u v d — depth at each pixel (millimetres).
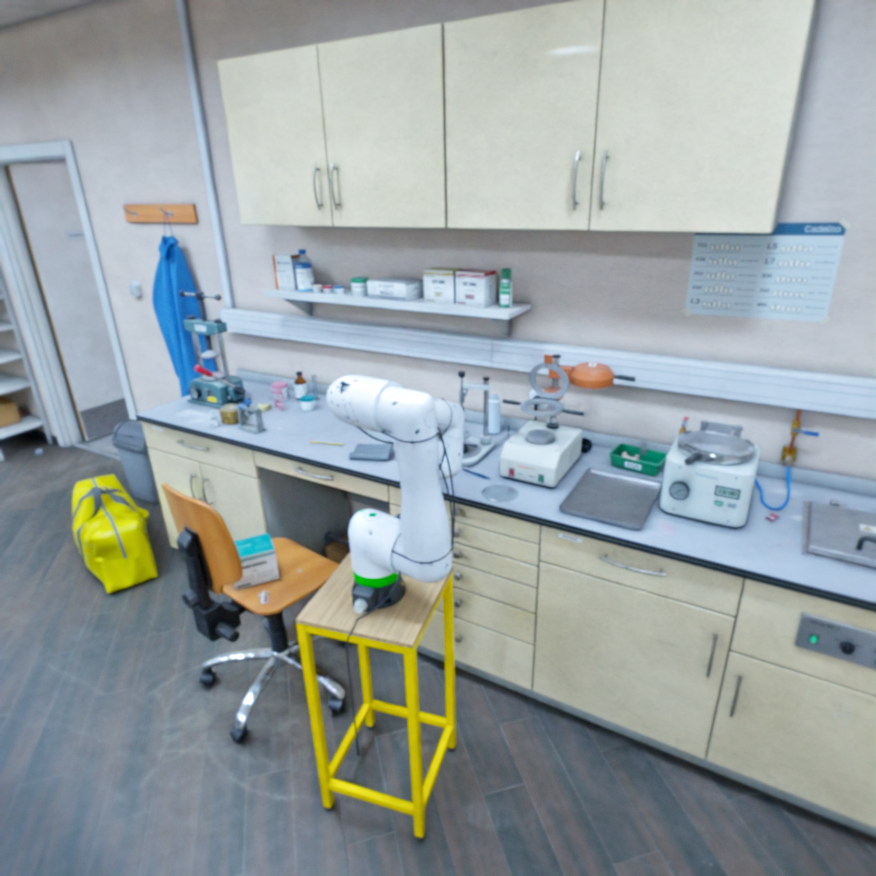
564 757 2073
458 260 2442
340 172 2200
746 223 1621
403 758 2085
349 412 1389
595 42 1648
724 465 1772
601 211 1796
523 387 2500
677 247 2020
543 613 2059
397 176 2091
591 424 2405
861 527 1752
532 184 1869
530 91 1776
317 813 1909
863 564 1627
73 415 4690
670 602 1797
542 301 2325
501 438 2487
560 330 2330
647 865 1742
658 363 2130
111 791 1996
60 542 3420
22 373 4633
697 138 1608
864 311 1824
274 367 3205
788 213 1832
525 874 1727
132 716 2278
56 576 3119
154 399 3869
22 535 3500
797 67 1454
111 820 1904
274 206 2410
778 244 1872
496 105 1839
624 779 1992
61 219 4310
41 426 4788
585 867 1741
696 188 1651
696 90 1572
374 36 1954
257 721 2243
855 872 1711
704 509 1817
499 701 2303
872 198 1720
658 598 1813
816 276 1852
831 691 1645
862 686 1598
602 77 1669
